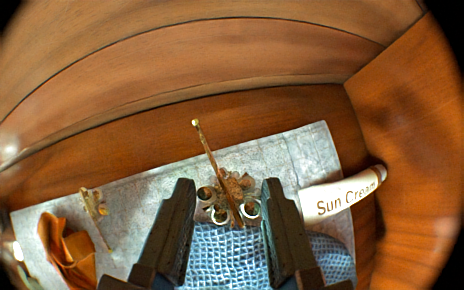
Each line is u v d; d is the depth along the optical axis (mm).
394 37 87
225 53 129
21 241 116
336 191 162
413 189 111
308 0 72
